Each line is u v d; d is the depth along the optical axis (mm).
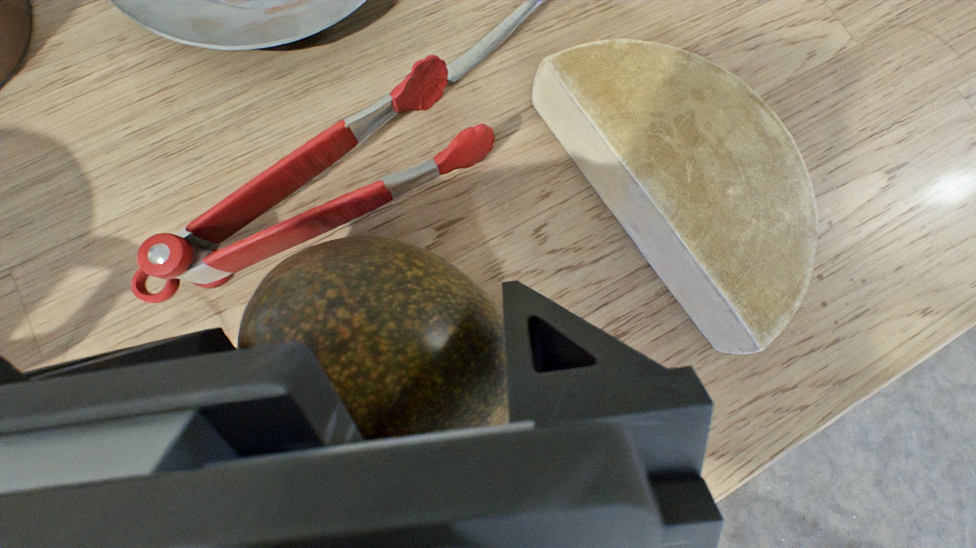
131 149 172
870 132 189
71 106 175
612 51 158
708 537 67
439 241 170
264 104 179
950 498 1025
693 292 155
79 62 179
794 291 145
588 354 75
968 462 1043
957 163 188
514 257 170
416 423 91
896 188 184
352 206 151
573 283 169
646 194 146
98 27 182
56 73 177
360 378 86
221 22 172
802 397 164
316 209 146
